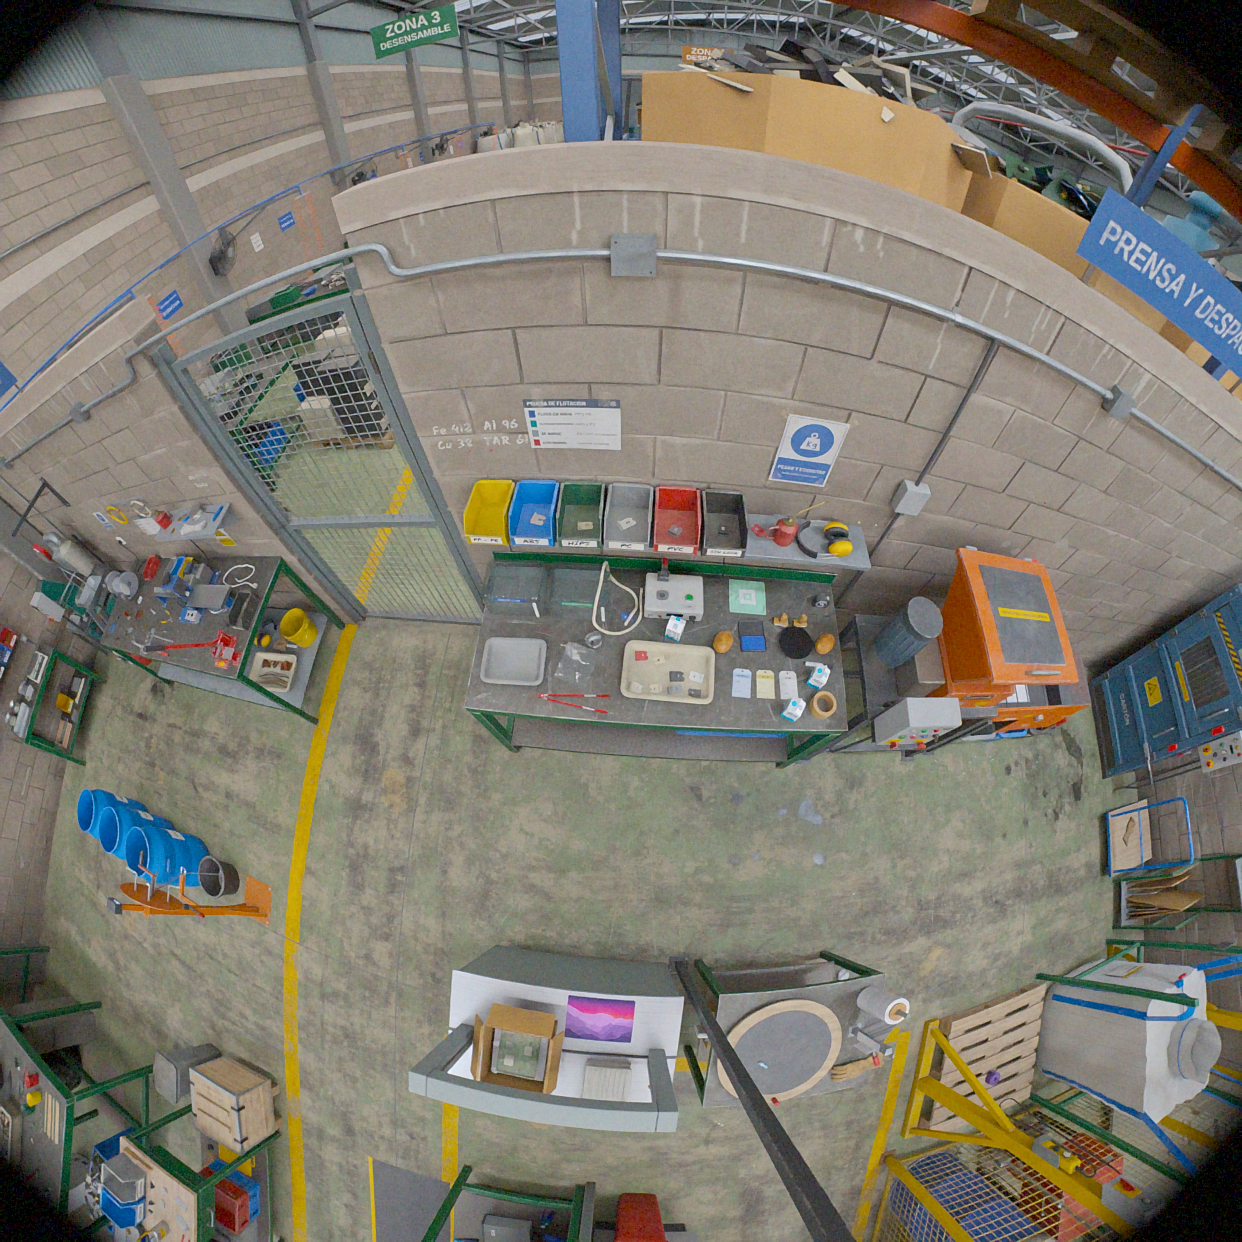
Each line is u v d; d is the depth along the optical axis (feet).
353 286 3.168
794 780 8.090
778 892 7.137
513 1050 3.886
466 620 9.491
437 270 2.984
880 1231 2.478
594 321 3.562
